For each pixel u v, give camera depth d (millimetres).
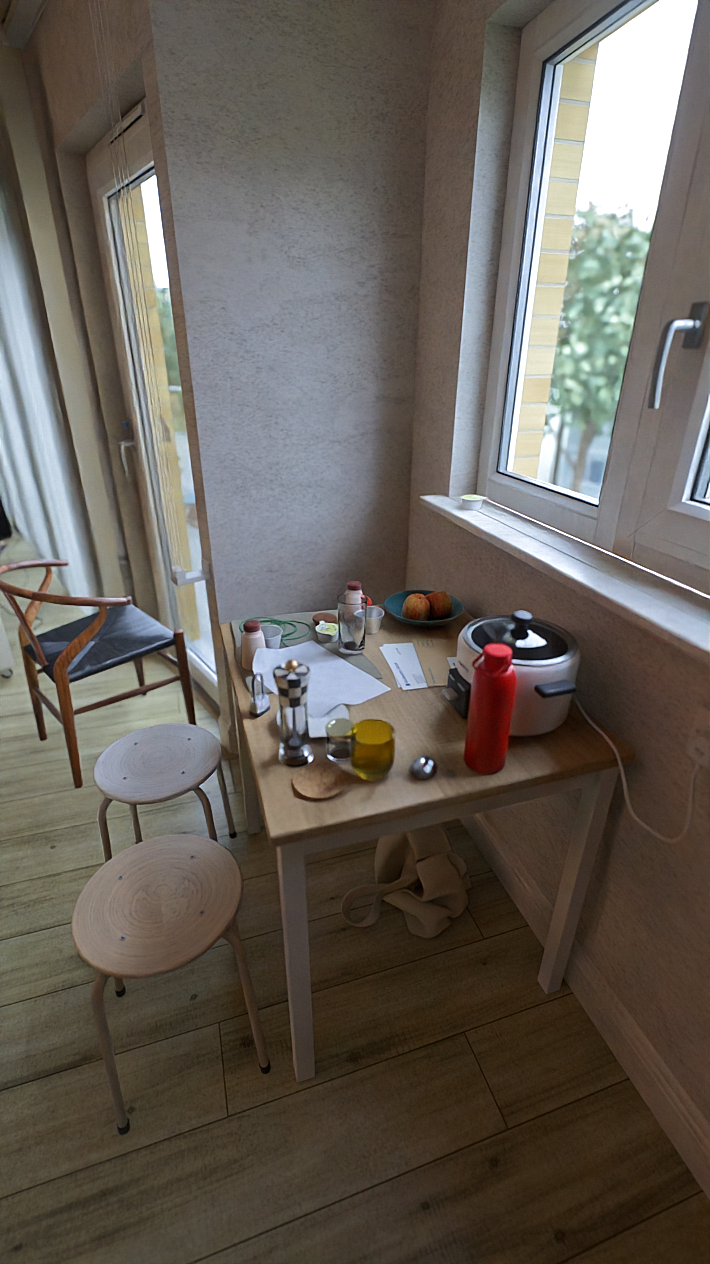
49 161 2105
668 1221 1018
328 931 1528
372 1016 1332
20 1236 998
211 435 1704
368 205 1575
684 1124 1080
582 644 1204
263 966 1440
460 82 1361
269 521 1871
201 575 1898
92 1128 1137
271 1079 1216
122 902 1090
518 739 1084
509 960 1457
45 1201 1039
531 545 1266
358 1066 1238
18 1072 1225
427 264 1638
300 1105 1174
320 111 1454
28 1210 1028
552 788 1059
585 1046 1276
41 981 1403
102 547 2595
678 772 1002
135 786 1383
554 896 1437
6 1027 1307
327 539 1960
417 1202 1040
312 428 1786
